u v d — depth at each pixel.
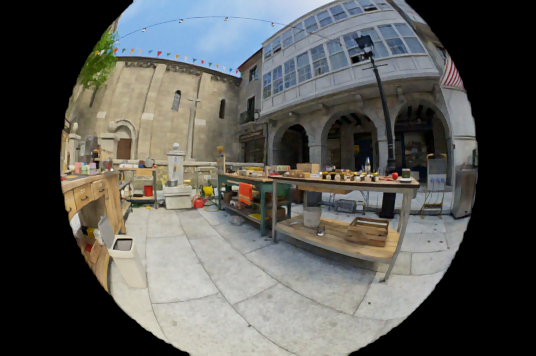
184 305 0.529
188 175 4.569
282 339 0.355
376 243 0.924
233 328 0.432
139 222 1.624
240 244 1.606
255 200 2.231
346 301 0.602
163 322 0.264
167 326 0.245
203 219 2.325
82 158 0.533
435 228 0.964
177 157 3.030
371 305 0.459
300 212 2.913
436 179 1.345
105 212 0.704
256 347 0.281
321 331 0.377
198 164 4.777
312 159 6.677
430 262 0.470
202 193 3.314
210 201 3.631
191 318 0.427
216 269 1.065
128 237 0.692
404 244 1.050
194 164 4.680
